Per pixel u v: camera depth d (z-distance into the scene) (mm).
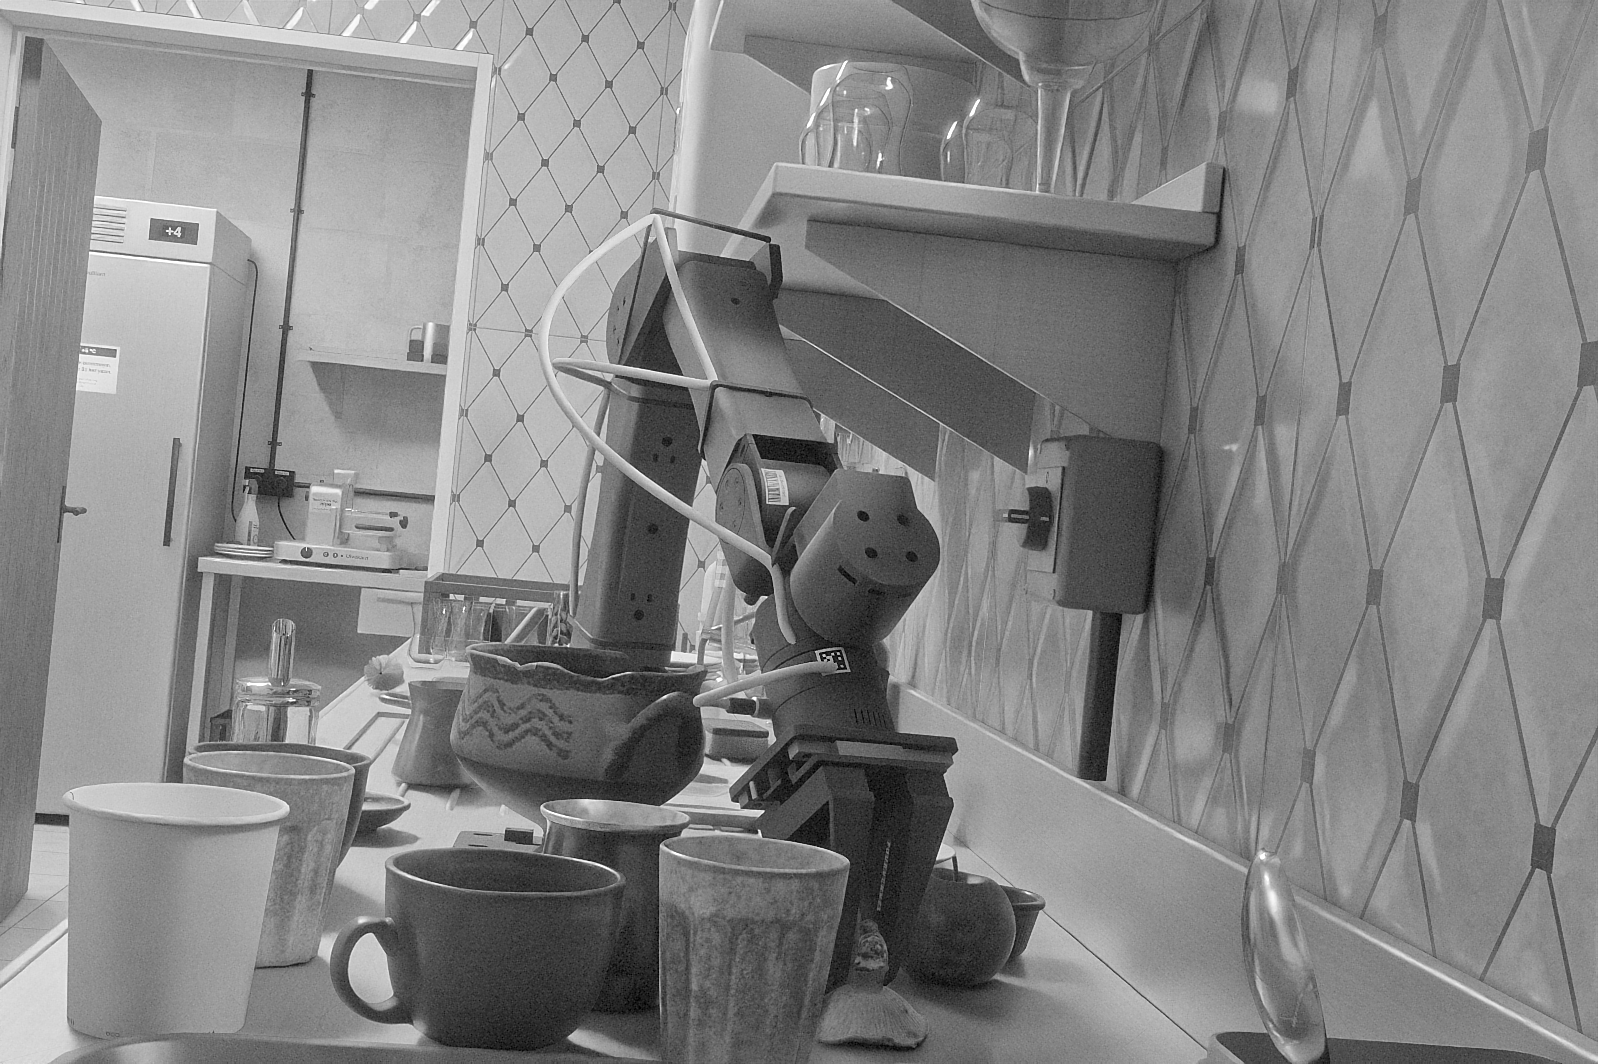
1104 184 1459
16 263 4239
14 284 4240
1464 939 784
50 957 981
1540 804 734
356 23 4099
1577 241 748
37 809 6164
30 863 5584
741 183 2514
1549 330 763
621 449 1306
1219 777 1086
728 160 2511
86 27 4113
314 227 6943
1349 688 921
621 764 1090
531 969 856
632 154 4167
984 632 1721
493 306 4138
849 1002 969
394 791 1673
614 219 4164
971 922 1096
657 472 1313
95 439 6170
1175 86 1300
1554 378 755
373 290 6969
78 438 6164
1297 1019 474
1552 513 747
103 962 848
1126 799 1231
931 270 1232
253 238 6920
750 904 854
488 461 4141
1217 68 1213
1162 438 1253
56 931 1036
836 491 1004
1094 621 1278
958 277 1234
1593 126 744
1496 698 777
